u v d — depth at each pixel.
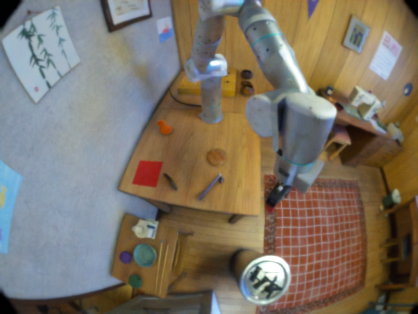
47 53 0.166
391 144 0.989
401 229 0.727
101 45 0.393
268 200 0.383
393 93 0.749
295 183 0.280
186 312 0.594
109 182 0.653
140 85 0.792
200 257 1.139
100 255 0.530
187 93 1.112
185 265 1.097
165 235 0.716
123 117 0.706
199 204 0.666
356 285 0.712
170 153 0.819
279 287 0.544
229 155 0.803
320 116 0.178
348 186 1.402
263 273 0.605
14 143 0.143
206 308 0.637
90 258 0.453
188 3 0.749
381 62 0.590
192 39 1.072
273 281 0.570
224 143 0.847
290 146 0.246
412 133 0.721
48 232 0.258
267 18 0.233
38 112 0.220
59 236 0.308
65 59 0.252
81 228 0.439
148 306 0.666
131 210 0.870
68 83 0.314
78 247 0.396
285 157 0.271
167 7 0.730
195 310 0.617
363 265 0.826
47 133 0.276
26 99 0.158
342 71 0.951
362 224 1.111
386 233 0.935
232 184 0.715
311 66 1.057
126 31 0.496
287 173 0.287
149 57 0.791
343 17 0.486
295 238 1.173
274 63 0.281
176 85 1.215
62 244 0.312
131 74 0.676
